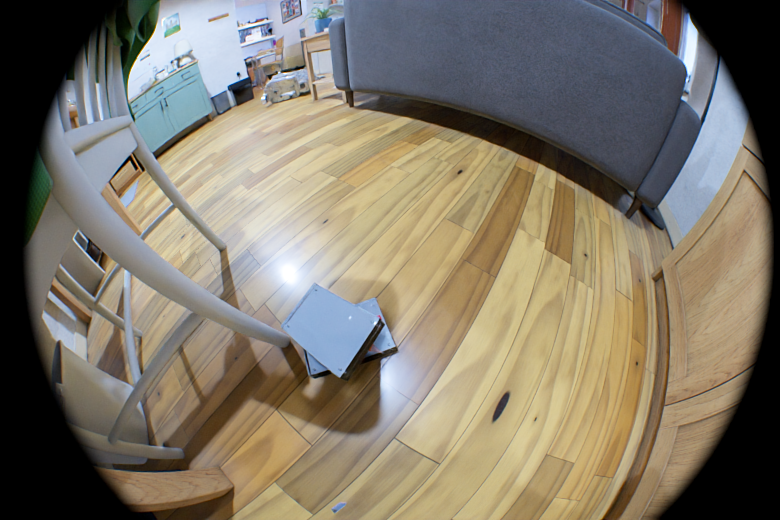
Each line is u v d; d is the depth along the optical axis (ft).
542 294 1.355
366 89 3.148
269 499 0.496
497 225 1.769
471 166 2.351
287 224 1.789
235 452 0.659
